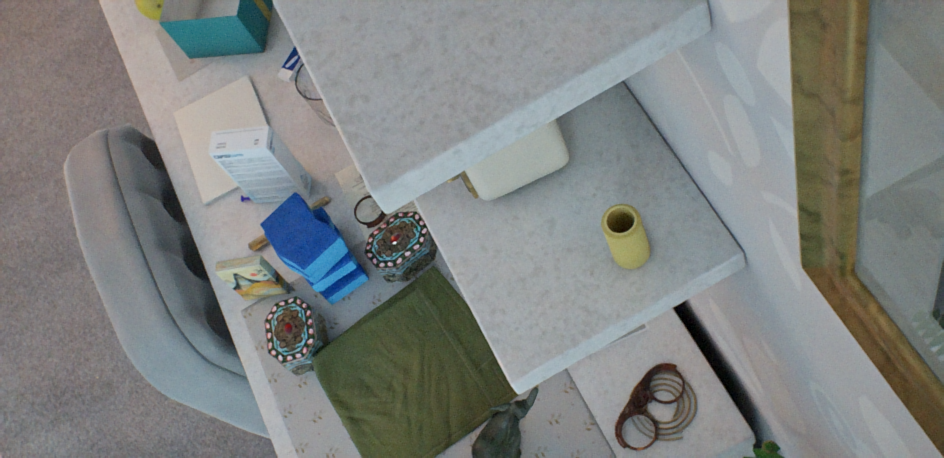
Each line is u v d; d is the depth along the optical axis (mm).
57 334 2608
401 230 1553
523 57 665
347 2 719
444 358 1503
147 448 2419
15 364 2600
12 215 2798
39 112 2928
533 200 1014
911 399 608
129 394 2489
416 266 1560
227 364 1629
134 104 2860
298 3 729
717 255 946
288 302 1550
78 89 2930
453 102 664
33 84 2977
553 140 966
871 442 881
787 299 886
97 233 1645
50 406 2527
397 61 688
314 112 1747
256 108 1771
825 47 458
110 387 2509
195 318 1594
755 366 1225
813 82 486
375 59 693
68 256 2700
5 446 2510
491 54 672
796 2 442
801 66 478
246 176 1625
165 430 2427
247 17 1773
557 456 1410
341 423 1504
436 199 1040
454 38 685
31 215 2784
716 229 956
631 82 1016
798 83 491
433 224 1029
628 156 1009
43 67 2996
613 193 996
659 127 1004
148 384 2488
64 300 2646
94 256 1635
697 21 659
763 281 936
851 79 456
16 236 2766
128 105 2864
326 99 689
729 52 668
